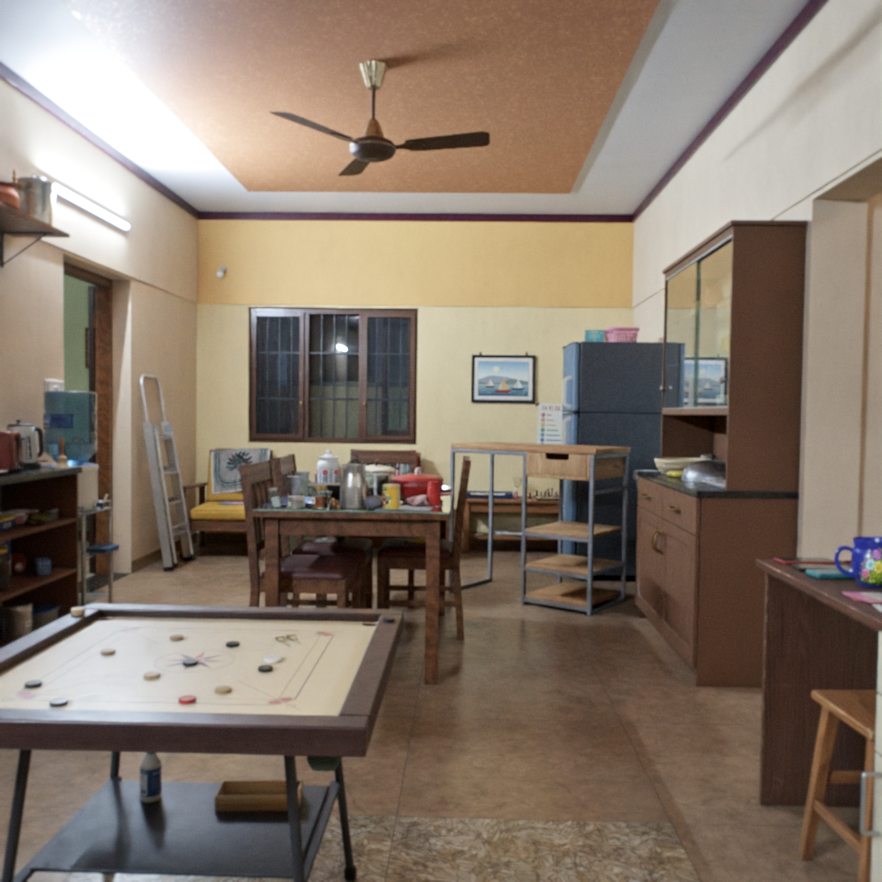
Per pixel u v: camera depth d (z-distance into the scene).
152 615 2.221
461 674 3.806
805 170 3.581
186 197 6.882
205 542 7.332
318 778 2.707
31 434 4.139
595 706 3.410
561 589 5.380
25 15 3.730
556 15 3.641
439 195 6.716
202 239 7.391
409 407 7.601
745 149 4.366
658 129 5.105
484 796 2.594
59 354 4.944
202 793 2.001
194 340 7.384
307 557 4.062
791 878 2.154
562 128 5.074
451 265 7.344
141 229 6.122
